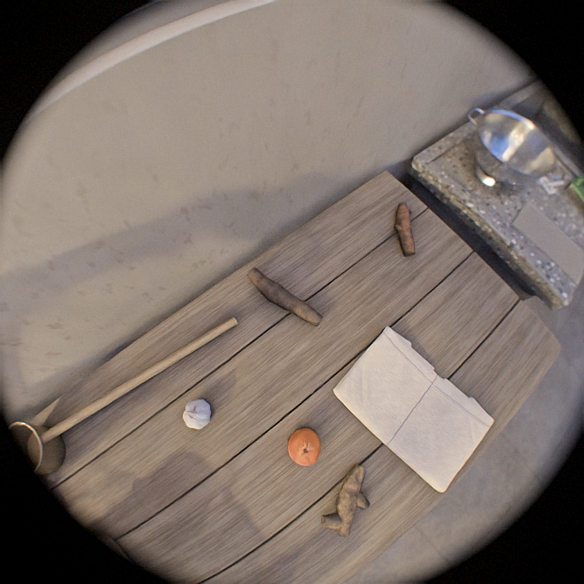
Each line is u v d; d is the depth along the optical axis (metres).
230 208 0.467
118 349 0.572
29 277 0.301
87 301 0.404
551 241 0.671
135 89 0.234
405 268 0.608
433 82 0.551
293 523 0.440
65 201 0.269
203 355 0.541
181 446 0.483
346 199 0.671
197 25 0.223
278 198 0.536
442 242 0.632
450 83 0.599
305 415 0.504
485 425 0.474
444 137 0.782
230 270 0.634
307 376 0.528
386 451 0.481
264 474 0.468
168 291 0.535
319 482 0.464
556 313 1.414
